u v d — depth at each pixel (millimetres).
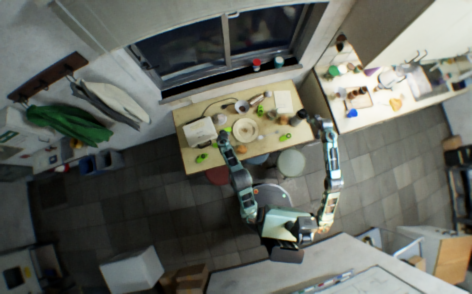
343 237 1931
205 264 2112
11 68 552
